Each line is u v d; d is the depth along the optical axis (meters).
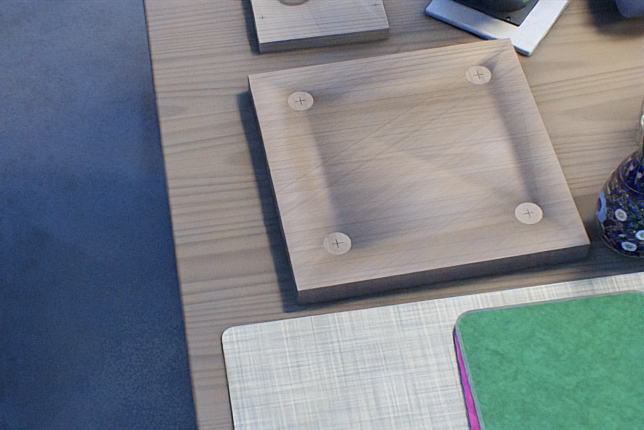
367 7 1.727
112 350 2.463
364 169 1.565
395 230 1.514
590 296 1.482
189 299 1.494
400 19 1.740
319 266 1.486
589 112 1.647
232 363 1.443
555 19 1.729
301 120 1.608
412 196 1.541
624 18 1.738
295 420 1.403
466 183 1.552
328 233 1.512
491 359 1.436
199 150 1.617
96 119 2.782
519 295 1.491
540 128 1.599
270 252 1.530
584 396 1.409
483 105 1.620
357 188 1.549
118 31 2.926
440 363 1.442
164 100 1.663
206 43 1.718
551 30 1.727
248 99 1.663
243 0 1.762
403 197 1.541
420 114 1.612
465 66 1.656
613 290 1.494
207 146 1.620
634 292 1.485
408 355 1.448
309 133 1.596
